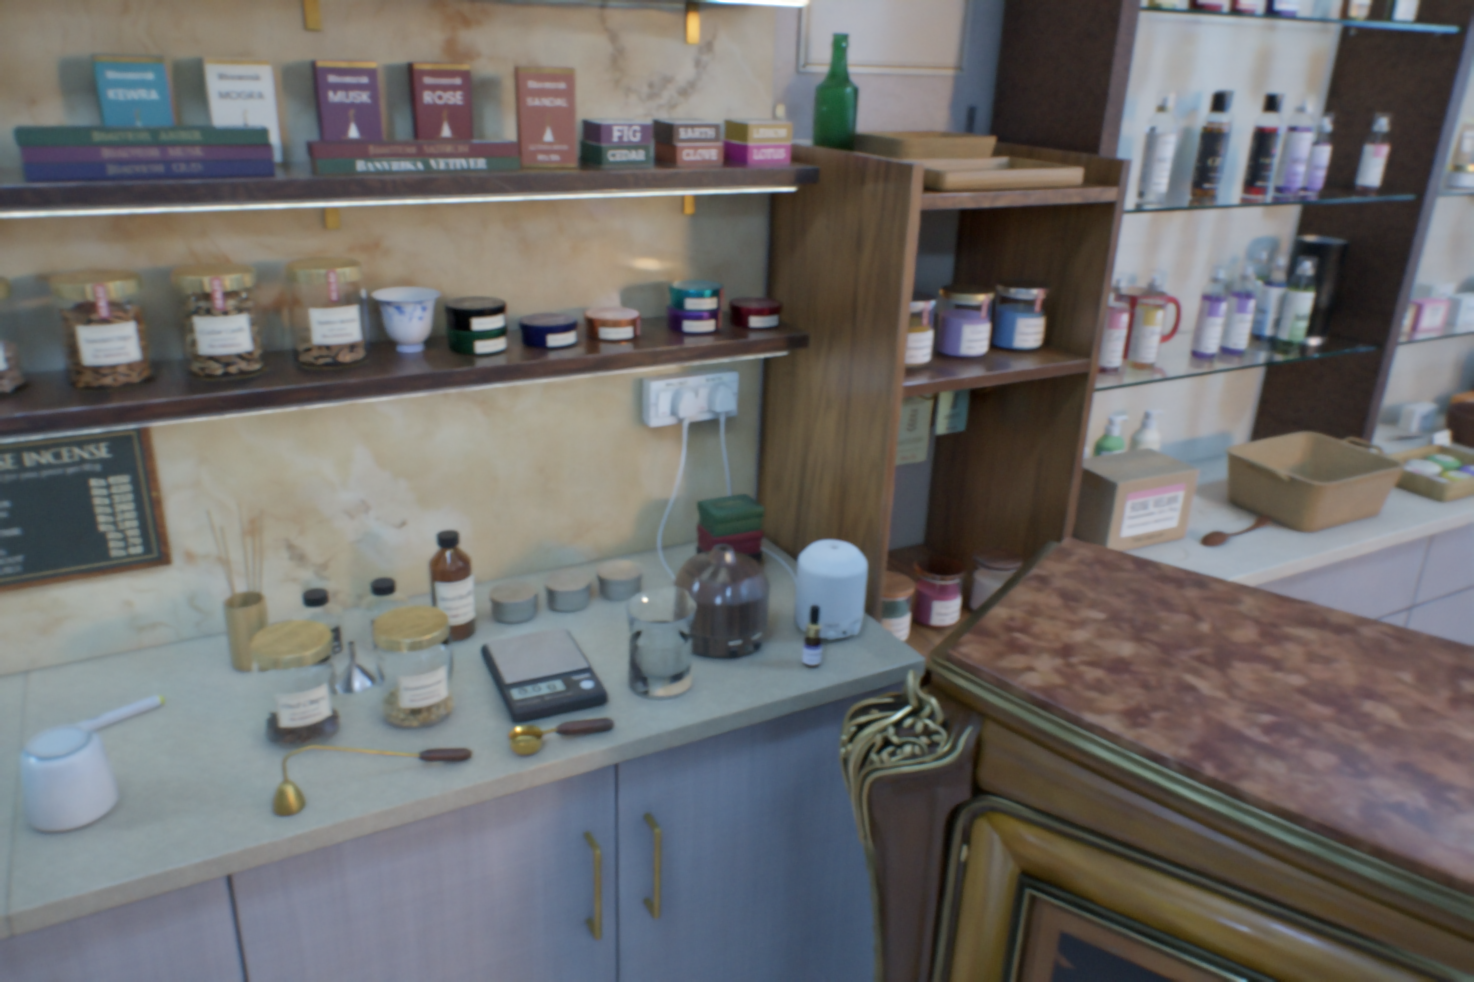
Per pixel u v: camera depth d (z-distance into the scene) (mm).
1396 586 2238
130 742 1311
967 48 1826
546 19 1479
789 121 1720
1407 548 2206
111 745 1304
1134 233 2146
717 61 1615
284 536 1549
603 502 1779
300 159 1394
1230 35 2087
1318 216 2327
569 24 1495
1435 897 869
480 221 1529
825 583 1548
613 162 1457
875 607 1669
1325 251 2194
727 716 1411
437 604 1529
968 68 1846
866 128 1791
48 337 1328
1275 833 936
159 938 1161
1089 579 1322
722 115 1648
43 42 1228
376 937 1293
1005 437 1911
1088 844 1099
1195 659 1153
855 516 1671
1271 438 2298
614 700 1428
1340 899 919
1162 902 1061
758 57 1644
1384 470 2137
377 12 1378
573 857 1396
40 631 1438
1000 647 1162
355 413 1537
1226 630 1214
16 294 1297
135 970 1160
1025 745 1103
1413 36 2107
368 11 1373
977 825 1208
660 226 1661
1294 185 2026
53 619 1440
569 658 1471
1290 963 988
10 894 1077
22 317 1308
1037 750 1094
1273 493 2145
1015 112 1834
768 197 1748
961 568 1824
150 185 1172
